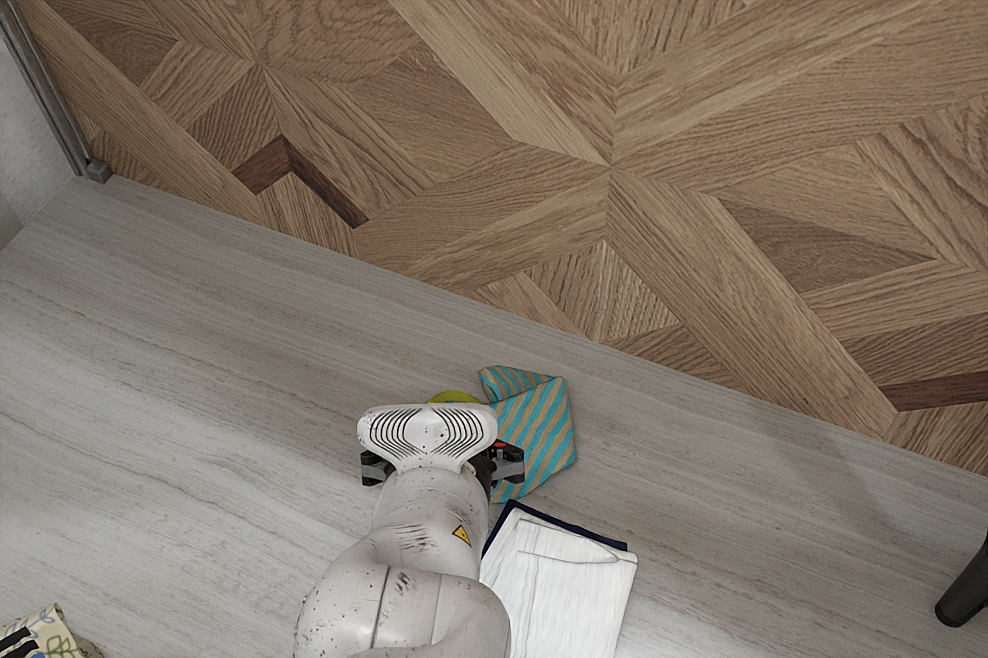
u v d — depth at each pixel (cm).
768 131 63.9
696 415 85.9
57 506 84.2
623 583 74.4
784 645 73.8
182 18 82.2
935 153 59.8
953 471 81.4
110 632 77.3
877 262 68.4
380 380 90.0
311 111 83.8
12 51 94.5
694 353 85.7
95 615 78.2
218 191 101.0
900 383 76.9
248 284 97.8
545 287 88.0
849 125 60.9
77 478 85.7
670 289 80.4
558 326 91.9
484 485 64.8
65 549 81.8
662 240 76.3
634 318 85.6
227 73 85.1
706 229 73.3
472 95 73.5
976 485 80.6
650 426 85.5
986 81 54.8
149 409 89.5
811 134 62.7
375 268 98.1
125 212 104.6
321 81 80.2
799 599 75.8
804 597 75.9
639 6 61.1
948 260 65.5
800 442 83.8
